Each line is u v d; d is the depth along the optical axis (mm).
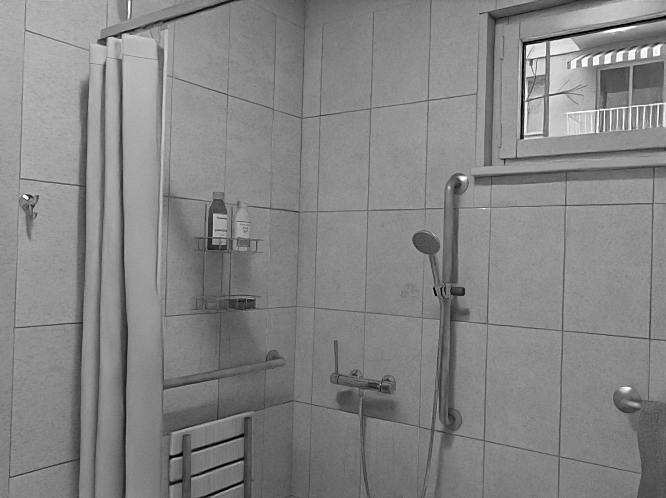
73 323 1780
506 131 2130
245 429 2310
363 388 2284
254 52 2367
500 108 2168
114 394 1639
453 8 2207
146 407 1600
